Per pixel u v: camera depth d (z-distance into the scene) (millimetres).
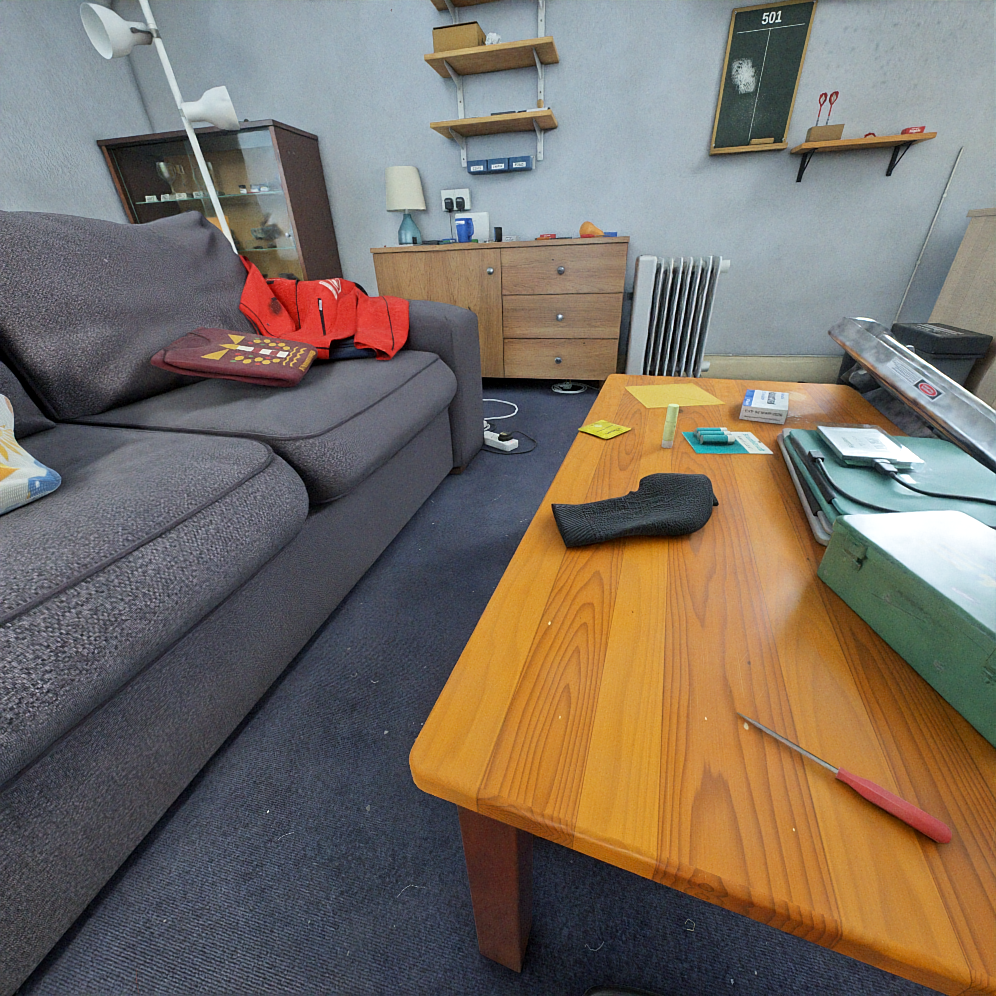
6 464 504
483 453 1663
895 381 665
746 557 444
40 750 397
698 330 2052
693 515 481
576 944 484
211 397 972
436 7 1899
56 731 401
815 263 2059
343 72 2114
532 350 2173
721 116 1879
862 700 303
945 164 1805
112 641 435
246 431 758
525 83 1982
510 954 445
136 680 484
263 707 755
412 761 280
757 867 225
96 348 866
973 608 286
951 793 251
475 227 2212
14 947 433
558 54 1910
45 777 444
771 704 303
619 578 424
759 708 301
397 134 2187
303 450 753
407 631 894
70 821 468
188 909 523
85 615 433
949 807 245
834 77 1757
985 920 205
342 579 911
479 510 1300
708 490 511
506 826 313
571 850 560
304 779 648
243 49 2161
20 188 1924
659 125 1948
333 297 1343
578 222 2194
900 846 230
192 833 592
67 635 415
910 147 1804
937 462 524
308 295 1321
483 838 335
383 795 625
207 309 1073
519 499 1348
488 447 1712
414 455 1174
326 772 656
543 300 2049
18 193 1919
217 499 594
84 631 424
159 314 983
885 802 241
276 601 732
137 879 550
